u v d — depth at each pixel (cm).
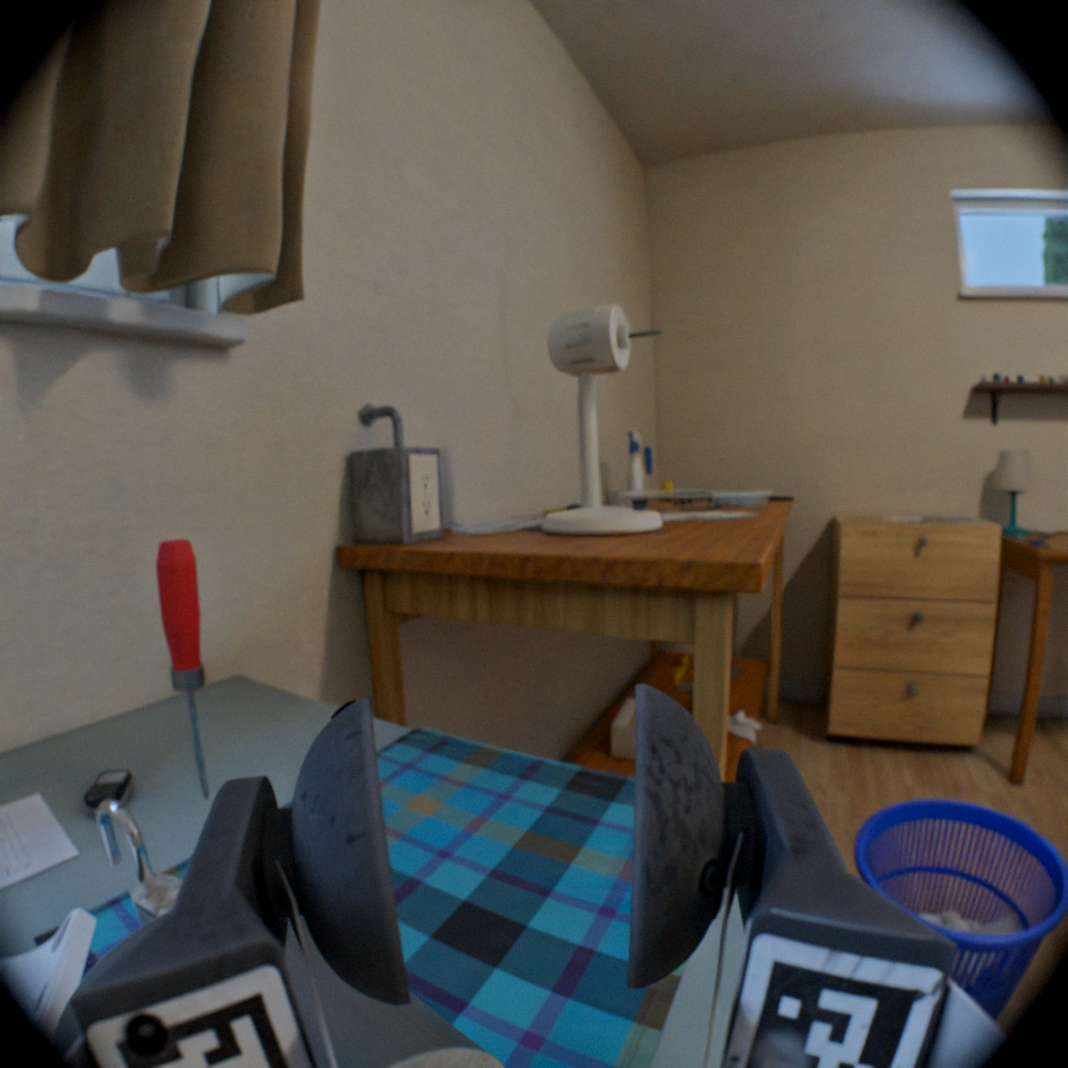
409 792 41.2
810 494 224.1
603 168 193.2
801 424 223.0
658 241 244.9
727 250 229.6
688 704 181.8
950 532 160.5
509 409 134.0
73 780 38.6
